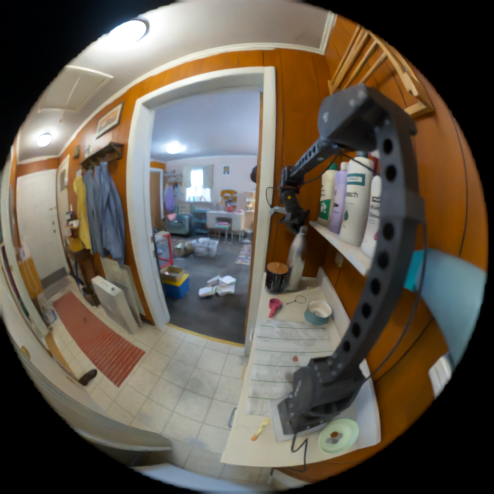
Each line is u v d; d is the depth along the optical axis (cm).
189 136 224.3
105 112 67.2
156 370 85.4
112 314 112.2
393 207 8.3
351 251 29.1
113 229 85.1
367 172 26.4
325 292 60.3
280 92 50.4
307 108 51.0
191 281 222.1
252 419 17.6
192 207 429.0
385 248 9.6
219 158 391.9
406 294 17.7
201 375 90.5
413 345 10.6
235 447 10.4
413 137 11.3
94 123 72.4
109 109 65.8
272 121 56.7
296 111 53.0
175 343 117.3
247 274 252.8
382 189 9.6
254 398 23.0
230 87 61.5
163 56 36.4
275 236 76.4
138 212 95.7
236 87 61.4
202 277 235.5
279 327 45.5
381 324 9.5
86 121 71.2
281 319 49.2
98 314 120.6
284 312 52.7
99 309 128.5
